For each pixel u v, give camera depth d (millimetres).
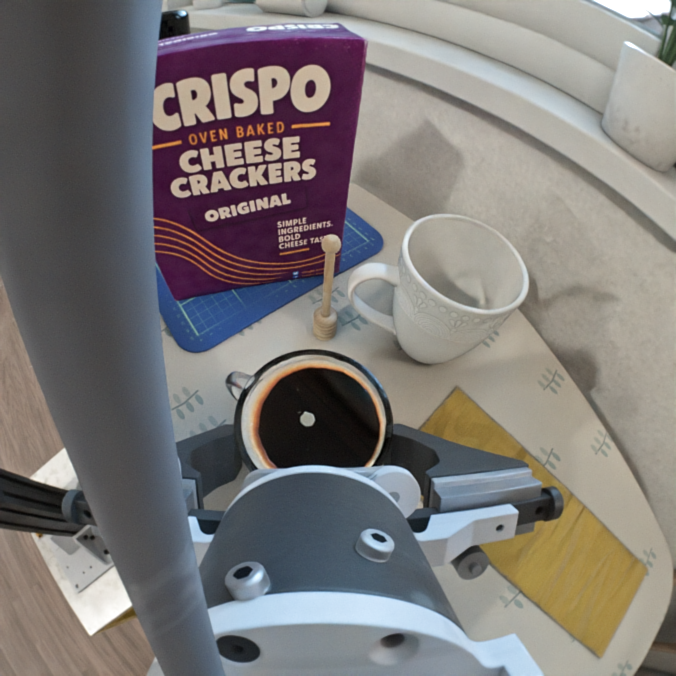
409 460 162
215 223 242
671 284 226
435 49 281
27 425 1074
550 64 253
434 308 210
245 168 210
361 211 394
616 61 212
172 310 305
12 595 723
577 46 233
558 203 284
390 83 337
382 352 297
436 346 243
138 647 732
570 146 220
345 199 255
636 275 254
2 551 802
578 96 254
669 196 174
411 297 223
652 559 193
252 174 215
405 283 224
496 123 282
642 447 334
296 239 277
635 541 204
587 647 161
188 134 179
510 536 94
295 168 219
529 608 186
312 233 276
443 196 391
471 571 95
